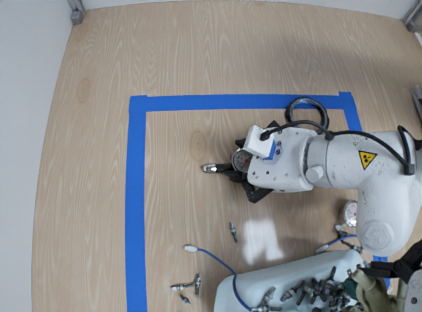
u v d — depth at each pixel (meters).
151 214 0.478
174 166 0.512
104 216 0.472
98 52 0.611
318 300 0.296
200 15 0.663
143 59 0.603
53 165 0.503
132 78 0.583
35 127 0.488
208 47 0.621
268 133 0.353
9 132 0.400
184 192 0.495
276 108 0.565
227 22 0.656
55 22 0.548
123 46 0.618
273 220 0.480
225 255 0.455
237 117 0.554
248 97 0.572
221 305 0.362
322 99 0.579
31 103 0.472
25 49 0.438
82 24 0.648
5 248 0.360
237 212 0.484
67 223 0.463
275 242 0.466
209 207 0.486
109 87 0.573
